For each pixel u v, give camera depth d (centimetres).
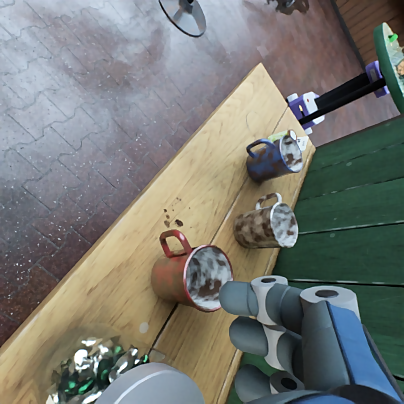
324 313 10.5
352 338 9.2
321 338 8.9
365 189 51.1
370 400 5.9
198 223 43.1
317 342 8.9
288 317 13.5
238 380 17.4
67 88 129.3
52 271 108.3
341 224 48.6
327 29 435.7
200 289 36.0
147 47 169.0
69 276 29.7
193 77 191.6
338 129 364.5
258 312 16.1
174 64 181.8
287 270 49.4
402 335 30.1
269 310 14.9
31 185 110.1
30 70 119.9
